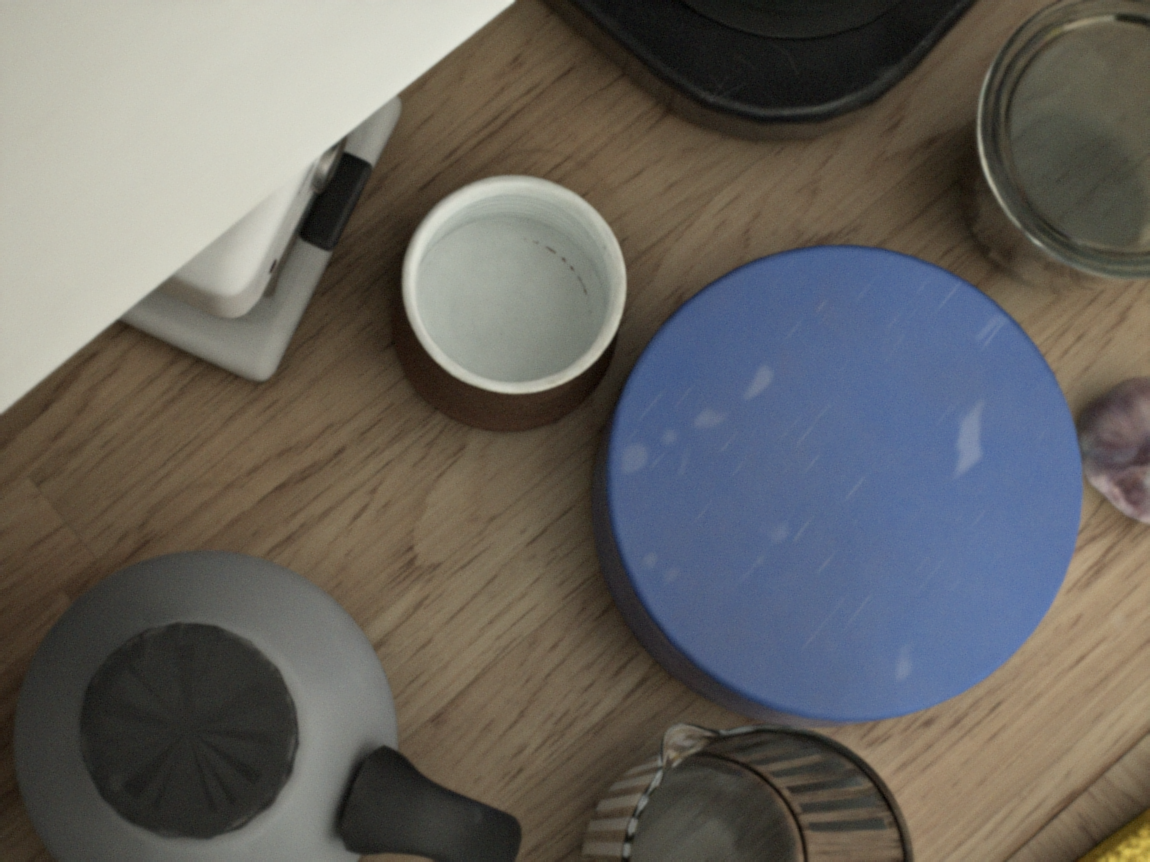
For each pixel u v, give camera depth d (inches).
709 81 42.34
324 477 42.65
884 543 39.76
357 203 43.28
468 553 42.65
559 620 42.61
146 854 33.96
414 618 42.45
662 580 39.45
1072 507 40.04
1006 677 43.01
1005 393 40.20
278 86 18.49
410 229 43.28
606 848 36.80
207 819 32.30
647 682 42.58
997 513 39.95
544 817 42.18
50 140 15.78
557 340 42.83
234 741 32.45
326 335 42.95
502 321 42.81
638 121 43.79
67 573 42.15
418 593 42.51
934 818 42.62
